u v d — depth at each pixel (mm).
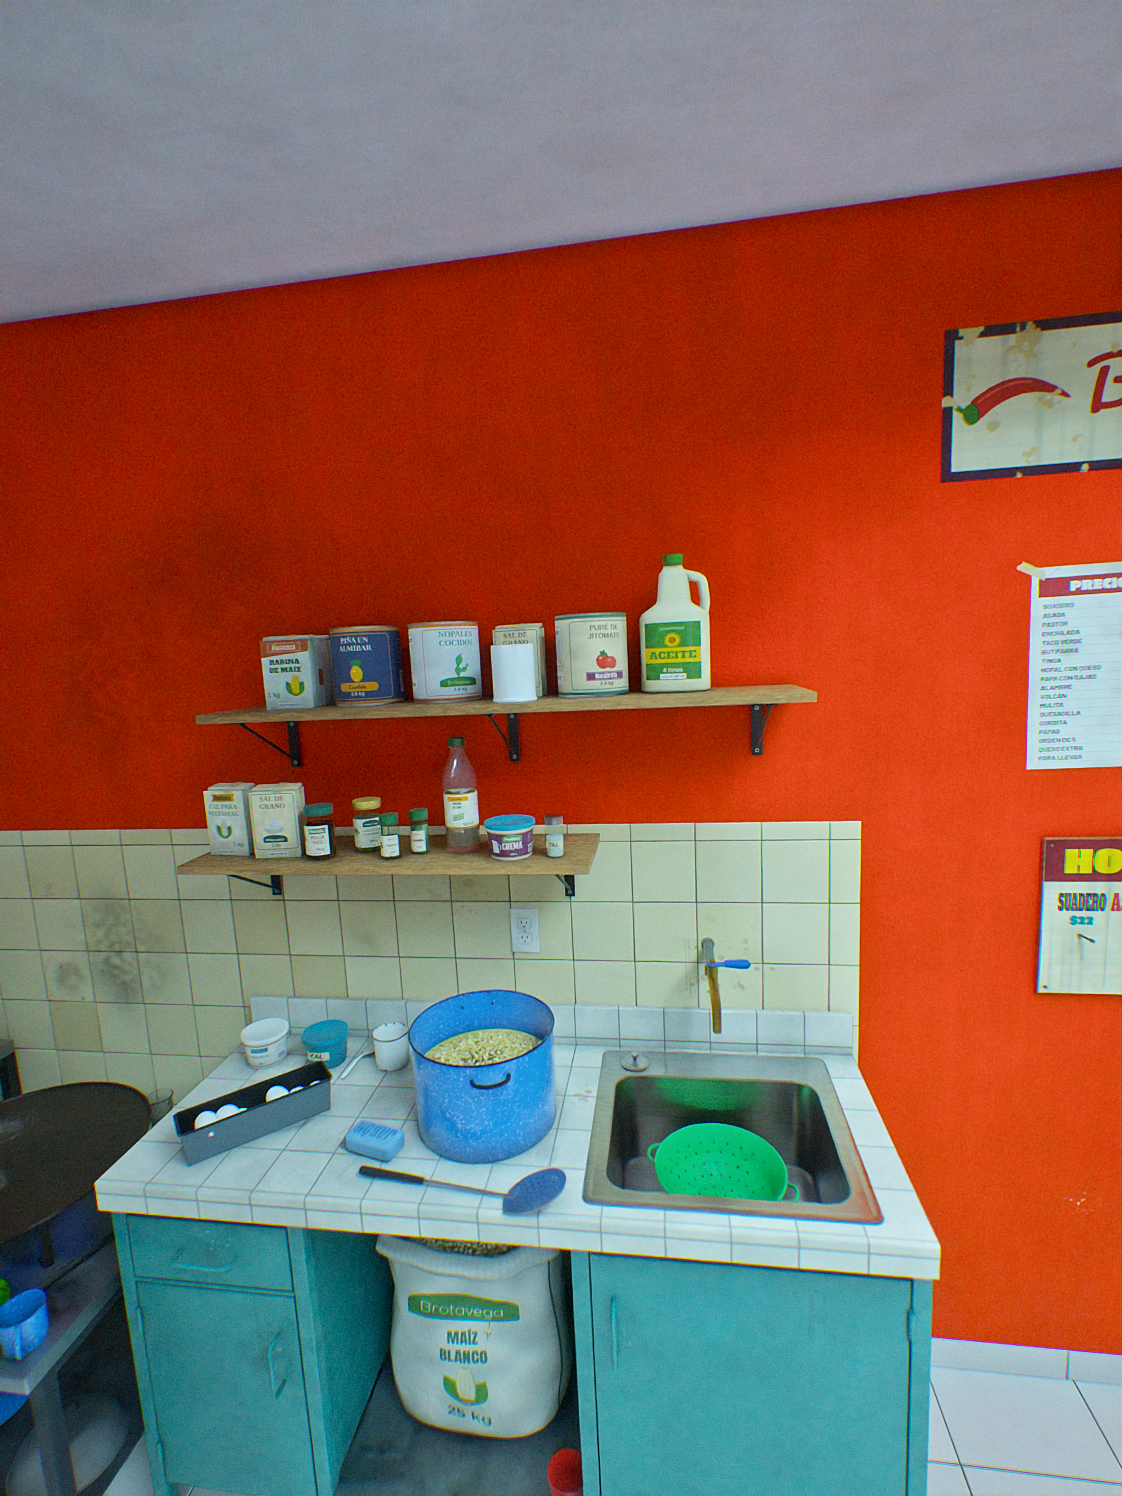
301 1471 1432
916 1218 1190
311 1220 1305
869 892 1631
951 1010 1644
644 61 1056
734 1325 1235
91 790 1898
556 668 1662
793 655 1579
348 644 1545
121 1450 1536
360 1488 1443
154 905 1919
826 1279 1198
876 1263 1152
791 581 1556
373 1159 1395
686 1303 1243
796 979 1685
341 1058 1729
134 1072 2012
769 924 1675
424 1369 1511
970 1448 1599
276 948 1883
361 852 1631
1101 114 1214
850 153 1280
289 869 1551
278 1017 1881
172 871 1895
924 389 1462
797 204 1423
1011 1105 1656
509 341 1569
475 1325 1472
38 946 1996
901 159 1303
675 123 1185
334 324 1620
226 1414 1435
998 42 1054
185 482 1730
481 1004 1633
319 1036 1718
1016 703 1525
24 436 1775
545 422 1583
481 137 1195
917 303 1441
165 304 1672
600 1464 1322
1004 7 995
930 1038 1661
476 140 1201
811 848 1634
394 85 1077
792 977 1685
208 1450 1459
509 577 1647
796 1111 1576
